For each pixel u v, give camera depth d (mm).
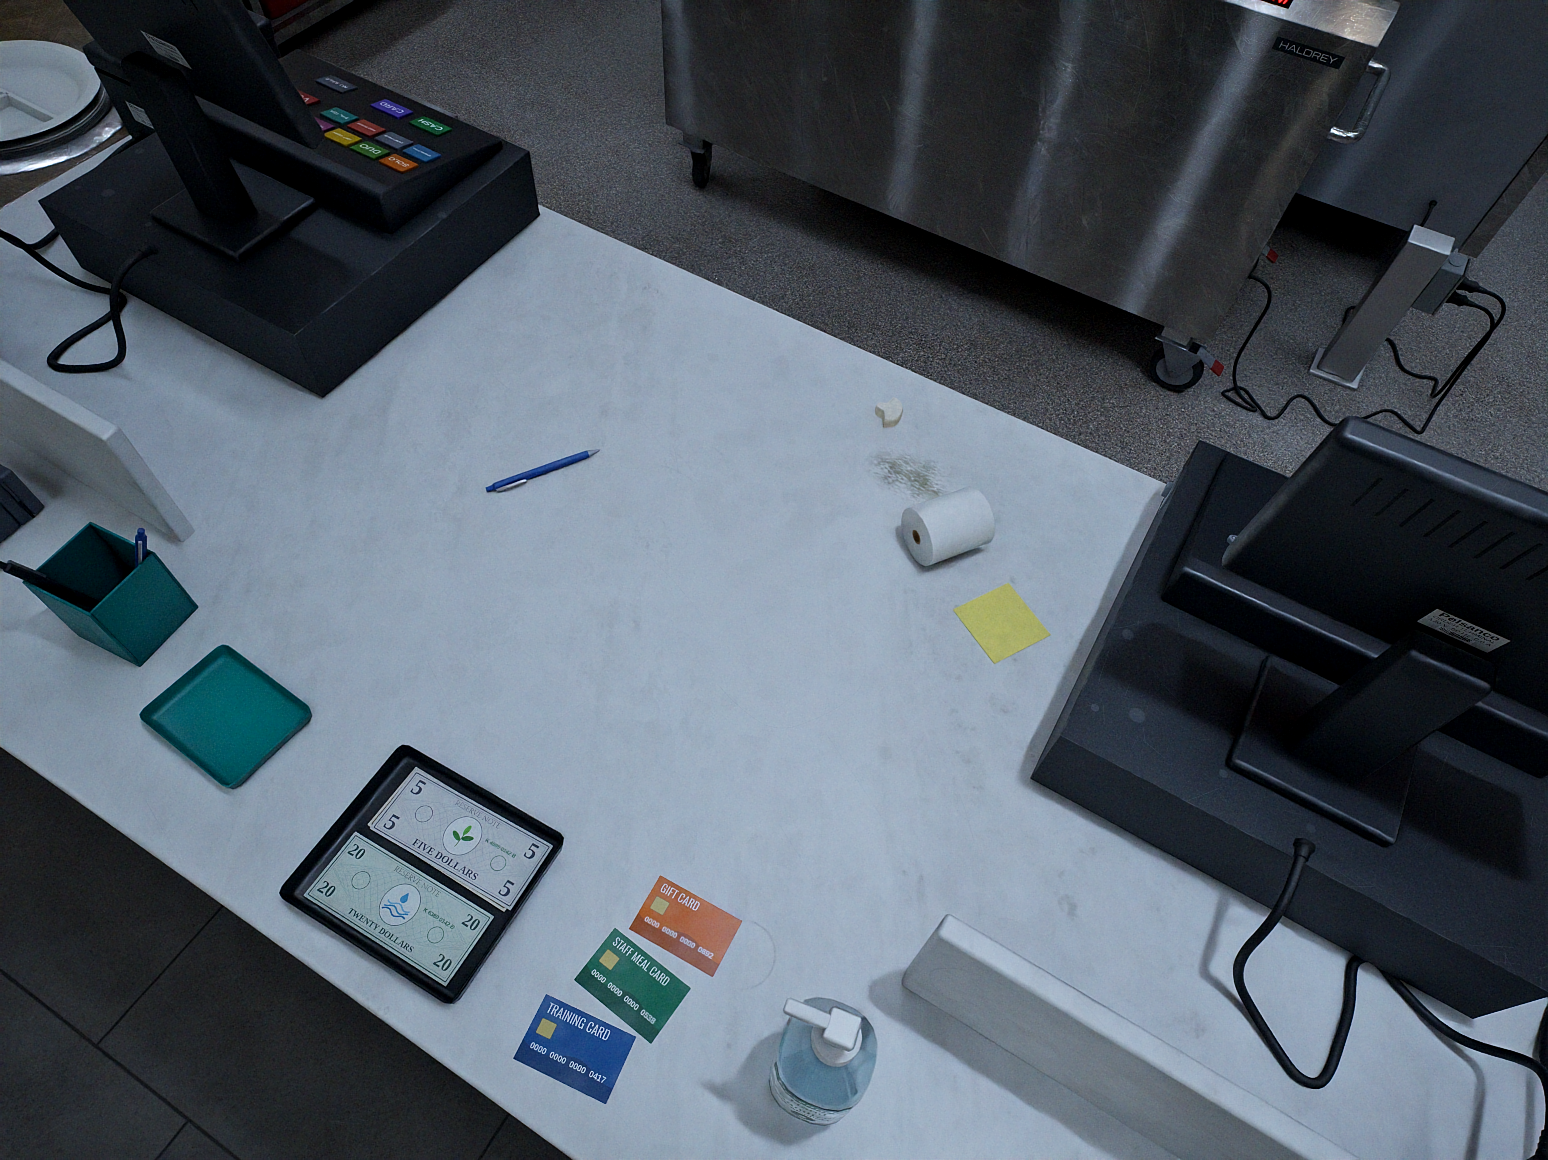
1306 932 921
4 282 1299
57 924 1694
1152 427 2439
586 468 1179
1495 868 852
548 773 969
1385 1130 836
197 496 1129
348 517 1124
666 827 945
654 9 3380
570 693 1017
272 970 1669
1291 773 875
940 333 2586
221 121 1252
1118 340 2603
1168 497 1113
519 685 1019
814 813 960
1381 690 773
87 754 959
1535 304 2753
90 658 1014
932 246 2776
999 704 1034
